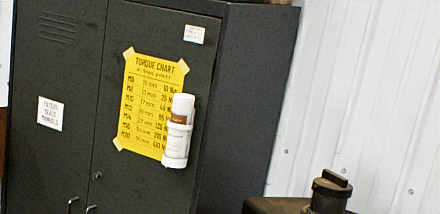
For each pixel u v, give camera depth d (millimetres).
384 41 2084
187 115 1964
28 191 2603
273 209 2000
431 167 2072
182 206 2125
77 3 2229
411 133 2088
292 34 2195
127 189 2262
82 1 2213
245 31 1964
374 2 2060
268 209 2012
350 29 2144
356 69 2140
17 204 2664
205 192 2101
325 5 2180
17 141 2581
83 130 2338
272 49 2125
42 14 2346
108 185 2316
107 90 2225
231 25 1896
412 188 2124
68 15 2267
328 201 1941
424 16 1992
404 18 2031
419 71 2036
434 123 2040
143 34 2079
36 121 2486
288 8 2116
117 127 2232
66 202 2474
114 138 2251
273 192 2453
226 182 2186
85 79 2279
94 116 2289
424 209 2112
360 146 2205
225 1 1897
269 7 2024
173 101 1967
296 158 2359
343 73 2189
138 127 2171
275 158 2399
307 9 2205
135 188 2238
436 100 2022
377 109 2140
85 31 2233
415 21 2013
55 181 2489
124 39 2132
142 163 2194
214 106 1971
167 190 2150
